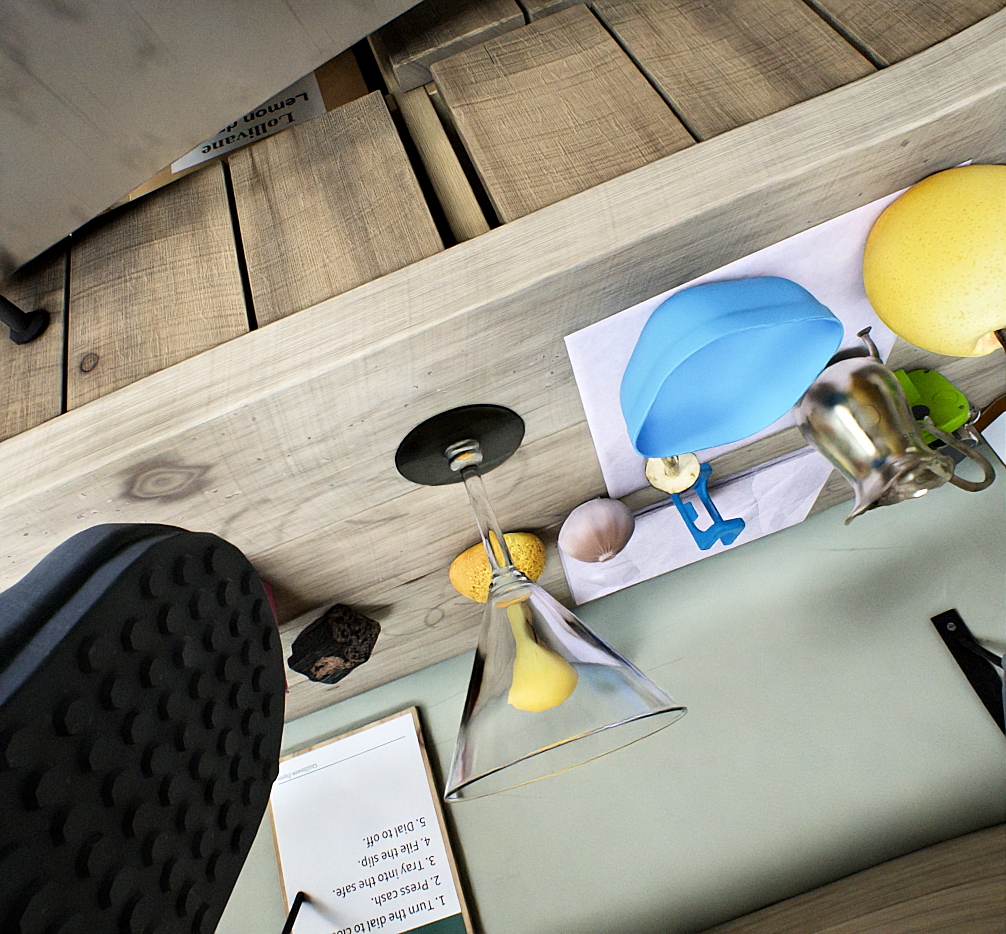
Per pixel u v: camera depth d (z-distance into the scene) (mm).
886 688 627
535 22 382
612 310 318
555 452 416
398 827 658
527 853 634
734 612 689
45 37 273
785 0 345
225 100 313
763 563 703
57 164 312
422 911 620
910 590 660
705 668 671
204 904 62
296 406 304
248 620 71
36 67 280
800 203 297
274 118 566
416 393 323
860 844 578
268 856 683
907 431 378
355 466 359
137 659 55
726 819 610
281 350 300
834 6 334
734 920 564
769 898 575
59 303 368
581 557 484
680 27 354
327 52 309
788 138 289
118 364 334
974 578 650
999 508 673
